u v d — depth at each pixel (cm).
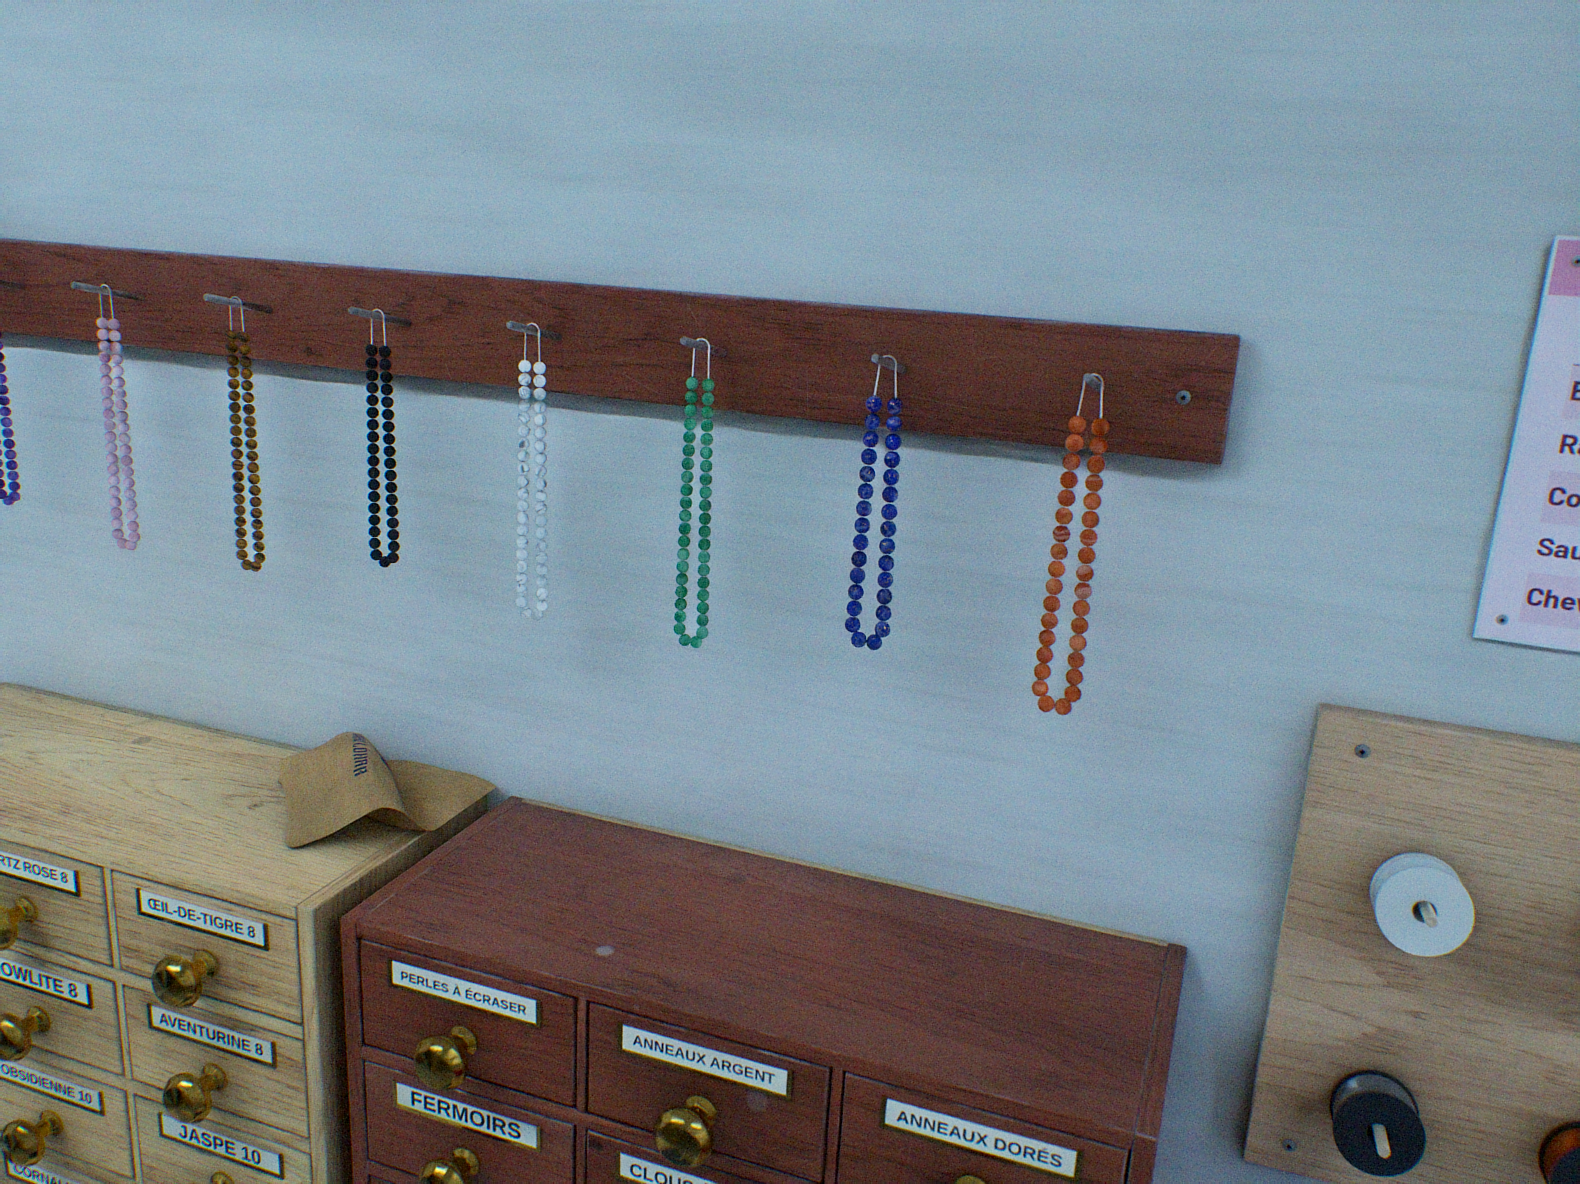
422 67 84.3
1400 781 72.2
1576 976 71.5
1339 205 68.0
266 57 88.2
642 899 82.3
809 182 77.4
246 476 97.5
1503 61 64.0
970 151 73.8
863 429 80.0
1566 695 69.9
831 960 76.7
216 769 97.1
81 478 103.3
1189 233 70.9
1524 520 68.2
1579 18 62.6
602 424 86.1
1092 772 80.2
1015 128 72.7
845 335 77.0
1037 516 77.5
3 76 96.3
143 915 84.2
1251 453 72.5
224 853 85.1
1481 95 64.7
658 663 89.0
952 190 74.7
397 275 86.7
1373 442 70.2
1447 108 65.3
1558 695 70.1
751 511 83.9
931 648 81.9
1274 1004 77.9
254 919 80.9
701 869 86.4
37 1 93.6
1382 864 73.7
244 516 98.5
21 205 98.7
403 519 93.5
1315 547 72.5
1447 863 72.4
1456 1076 75.1
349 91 86.6
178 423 98.5
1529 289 66.0
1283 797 76.5
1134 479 75.0
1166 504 74.8
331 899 80.7
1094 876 81.8
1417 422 69.2
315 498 95.8
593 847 88.5
